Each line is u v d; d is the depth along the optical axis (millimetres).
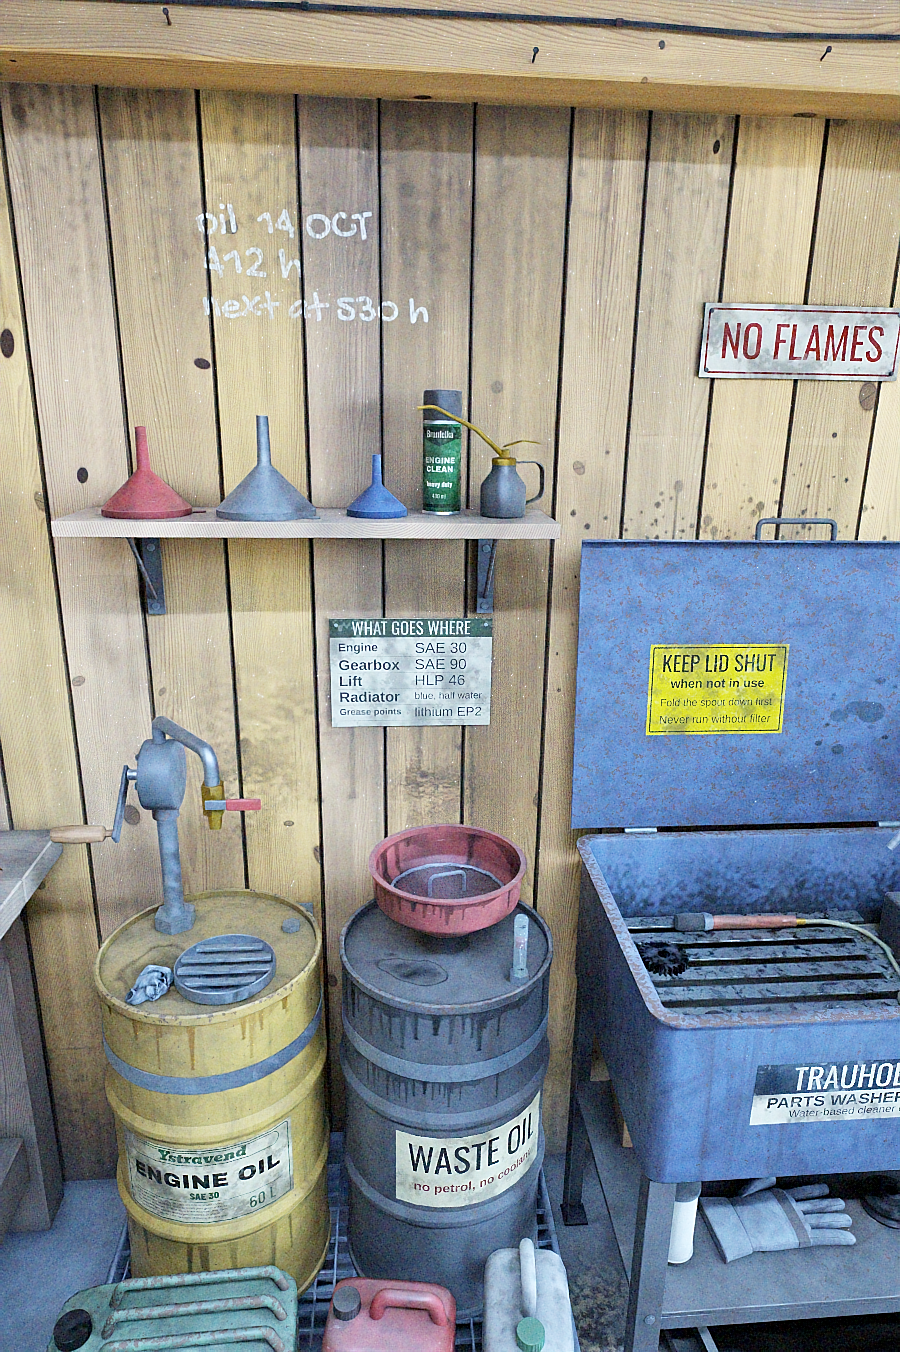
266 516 1370
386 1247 1498
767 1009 1424
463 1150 1406
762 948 1584
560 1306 1308
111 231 1399
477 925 1355
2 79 1318
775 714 1645
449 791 1739
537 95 1346
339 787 1716
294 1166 1464
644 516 1608
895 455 1614
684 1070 1189
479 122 1397
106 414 1478
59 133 1352
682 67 1277
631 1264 1416
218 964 1420
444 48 1245
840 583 1601
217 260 1422
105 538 1538
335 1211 1867
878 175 1468
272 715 1661
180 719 1649
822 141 1446
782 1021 1163
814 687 1640
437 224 1435
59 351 1443
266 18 1216
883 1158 1266
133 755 1661
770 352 1534
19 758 1644
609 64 1268
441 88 1323
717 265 1490
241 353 1468
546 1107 1991
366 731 1686
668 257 1480
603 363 1520
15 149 1354
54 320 1429
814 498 1623
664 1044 1183
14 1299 1686
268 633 1613
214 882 1756
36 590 1555
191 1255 1426
